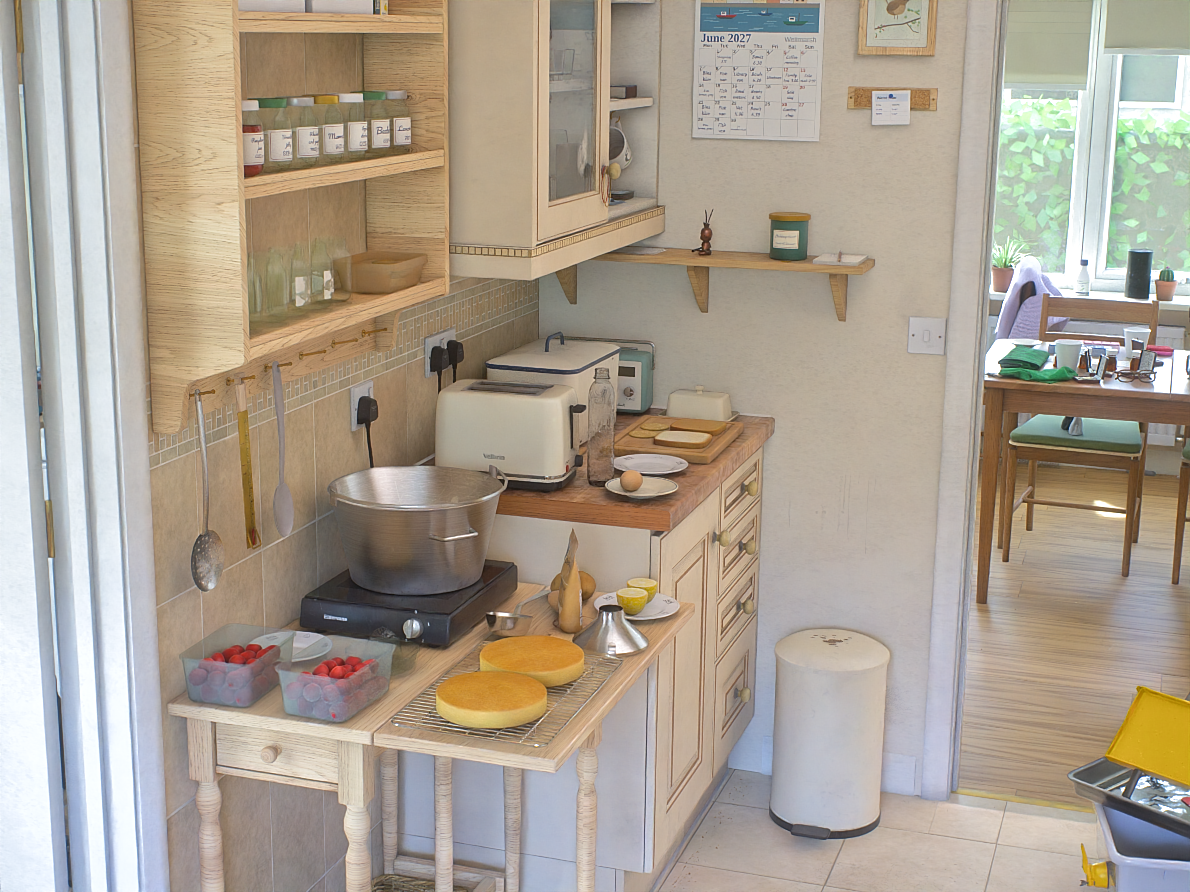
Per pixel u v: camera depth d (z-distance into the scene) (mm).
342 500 3258
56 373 2616
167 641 2798
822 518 4191
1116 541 6429
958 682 4222
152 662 2728
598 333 4270
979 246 3926
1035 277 6753
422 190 3294
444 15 3208
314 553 3264
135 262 2590
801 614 4260
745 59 4005
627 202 4014
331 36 3153
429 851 3684
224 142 2552
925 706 4210
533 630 3154
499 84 3257
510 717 2664
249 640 3054
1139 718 3842
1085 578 5986
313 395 3208
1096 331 7311
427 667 2965
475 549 3157
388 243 3340
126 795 2745
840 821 4017
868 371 4078
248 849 3116
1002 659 5201
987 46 3826
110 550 2654
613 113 4115
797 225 3936
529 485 3465
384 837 3583
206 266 2606
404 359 3573
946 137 3907
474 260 3349
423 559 3100
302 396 3164
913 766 4245
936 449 4066
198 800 2858
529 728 2668
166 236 2617
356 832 2773
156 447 2718
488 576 3247
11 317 2570
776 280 4101
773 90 4000
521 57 3232
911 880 3837
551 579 3456
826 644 4023
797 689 3978
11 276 2554
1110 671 5113
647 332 4230
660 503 3400
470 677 2782
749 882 3819
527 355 3853
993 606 5682
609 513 3385
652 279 4197
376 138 3116
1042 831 4081
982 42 3826
